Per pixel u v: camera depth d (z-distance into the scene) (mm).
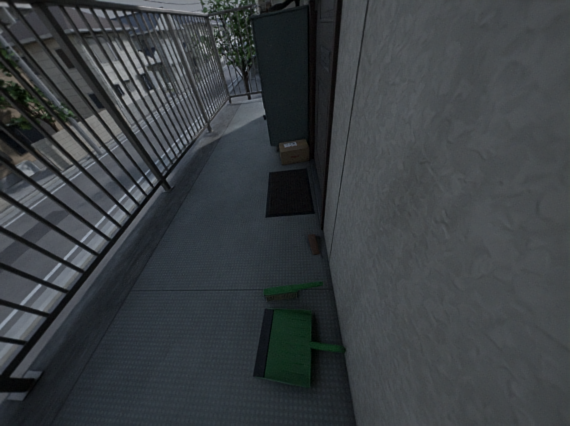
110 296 1002
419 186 209
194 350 772
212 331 813
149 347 803
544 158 102
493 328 135
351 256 514
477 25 134
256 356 728
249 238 1149
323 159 1087
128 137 1309
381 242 316
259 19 1199
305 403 621
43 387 755
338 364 678
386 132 276
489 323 138
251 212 1311
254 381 678
